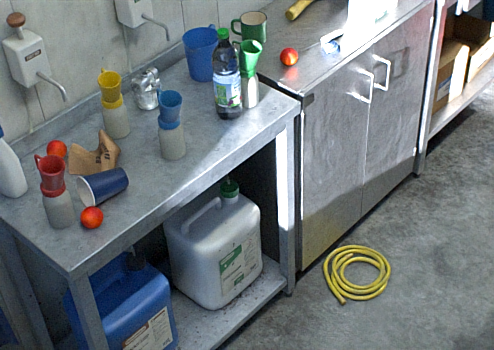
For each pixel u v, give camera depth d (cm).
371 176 294.1
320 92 237.7
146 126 222.3
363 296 284.1
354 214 298.2
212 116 224.3
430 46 286.3
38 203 200.8
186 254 254.9
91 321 200.9
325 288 289.7
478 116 360.2
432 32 282.2
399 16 259.6
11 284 236.4
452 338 270.7
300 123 238.7
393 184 314.0
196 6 243.0
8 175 196.5
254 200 281.9
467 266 294.3
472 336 270.9
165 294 237.6
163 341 248.7
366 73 251.2
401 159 308.7
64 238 191.2
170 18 236.6
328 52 244.9
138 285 237.1
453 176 331.2
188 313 269.2
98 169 205.6
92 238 190.7
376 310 281.1
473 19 357.9
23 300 235.1
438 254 299.4
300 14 263.4
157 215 199.3
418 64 281.2
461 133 351.8
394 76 270.9
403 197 323.2
